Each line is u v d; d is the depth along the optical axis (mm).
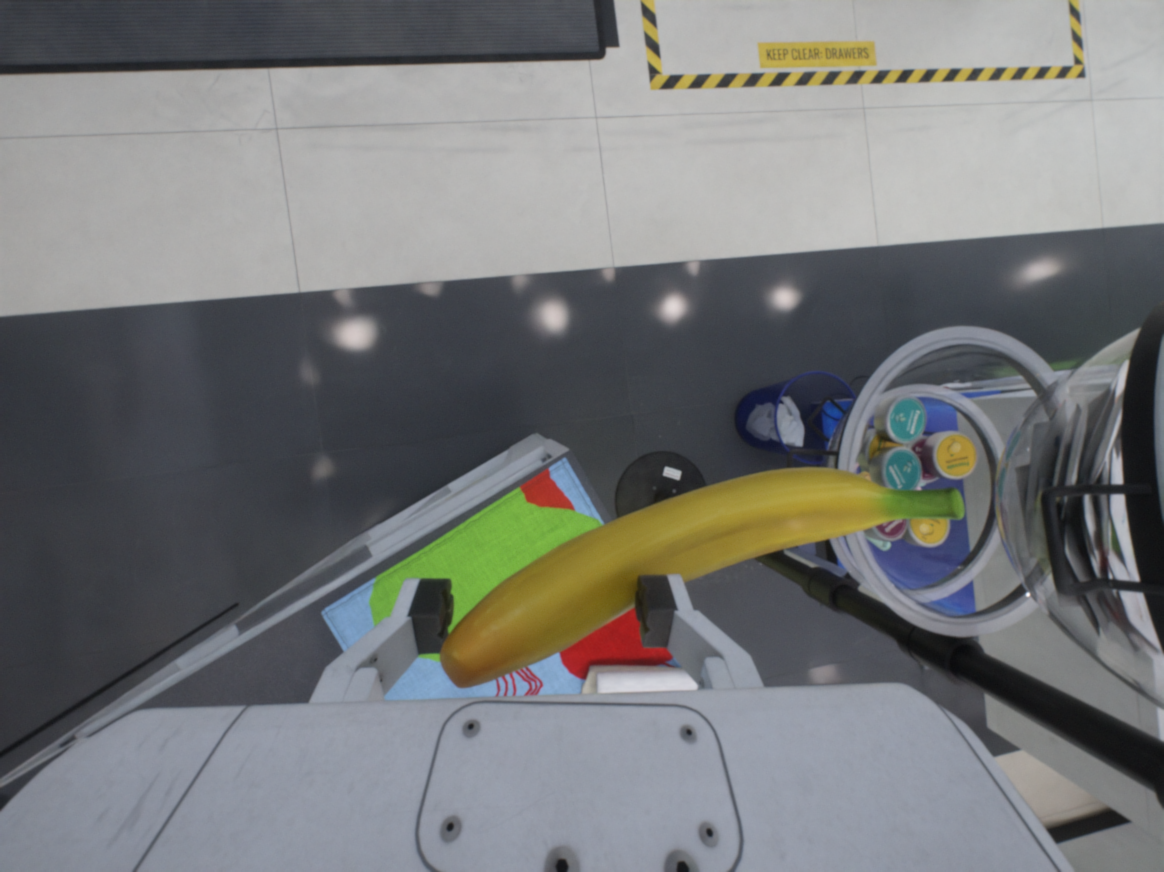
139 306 1296
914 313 1634
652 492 1500
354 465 1380
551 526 460
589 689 458
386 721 97
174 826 79
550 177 1450
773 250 1557
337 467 1374
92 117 1274
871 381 469
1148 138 1763
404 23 1378
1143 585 232
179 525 1317
